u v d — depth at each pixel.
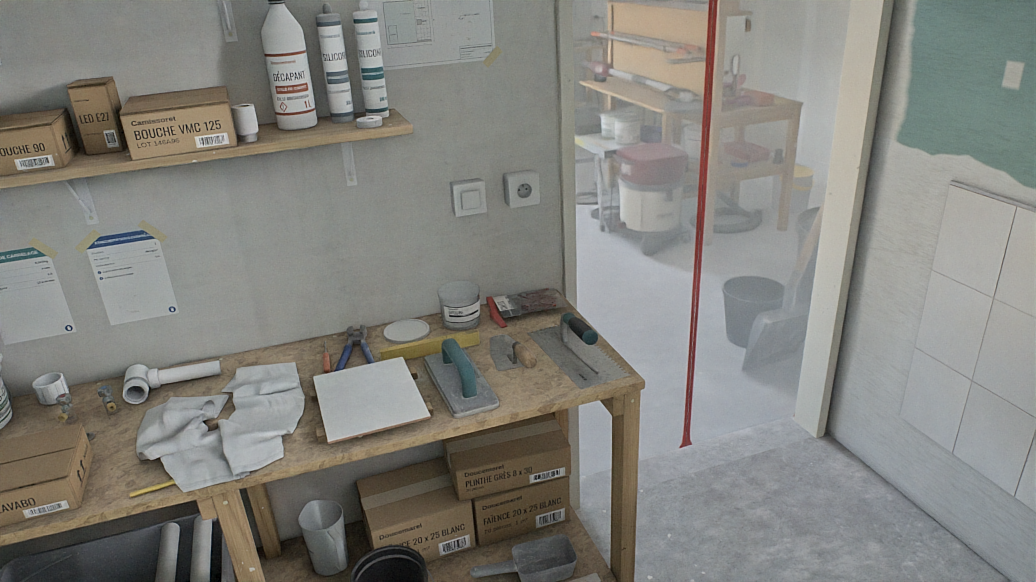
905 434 2.236
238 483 1.305
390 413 1.427
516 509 1.916
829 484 2.365
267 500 1.861
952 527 2.120
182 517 1.722
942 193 1.946
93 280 1.565
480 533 1.907
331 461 1.353
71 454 1.268
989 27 1.723
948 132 1.891
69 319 1.580
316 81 1.559
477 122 1.717
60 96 1.407
